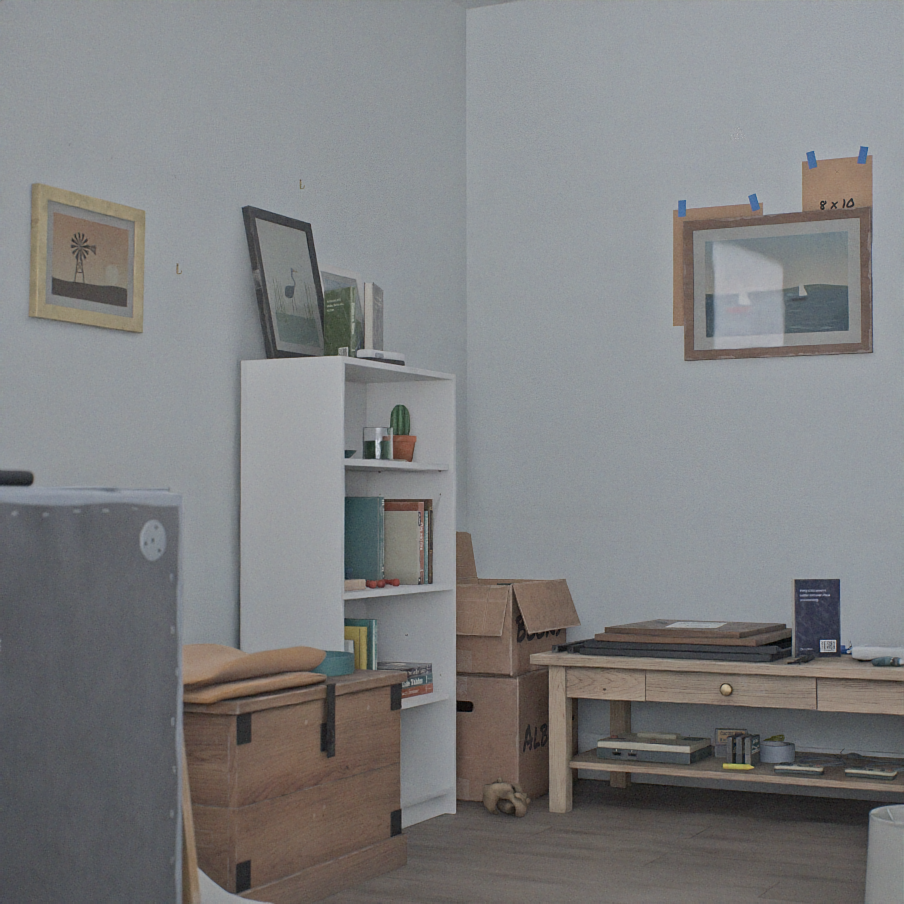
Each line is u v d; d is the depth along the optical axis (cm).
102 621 240.7
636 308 507.4
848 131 479.8
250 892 326.6
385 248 485.8
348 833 363.3
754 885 364.2
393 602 460.8
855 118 479.0
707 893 356.7
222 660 349.7
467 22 536.6
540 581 483.6
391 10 491.5
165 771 253.6
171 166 392.5
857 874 375.1
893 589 470.1
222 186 411.3
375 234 480.6
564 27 521.1
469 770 469.5
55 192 351.1
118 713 243.7
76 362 360.4
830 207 481.3
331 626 399.6
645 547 503.8
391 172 489.8
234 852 324.7
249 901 303.5
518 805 443.2
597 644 451.8
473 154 534.1
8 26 342.8
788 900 350.2
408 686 438.6
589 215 515.4
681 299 500.7
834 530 478.1
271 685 337.3
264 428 410.0
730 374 493.5
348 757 363.9
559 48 521.7
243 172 419.8
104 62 370.7
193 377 399.1
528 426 522.5
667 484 501.2
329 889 353.4
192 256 399.5
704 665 431.5
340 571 398.9
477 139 533.6
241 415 413.1
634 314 507.7
